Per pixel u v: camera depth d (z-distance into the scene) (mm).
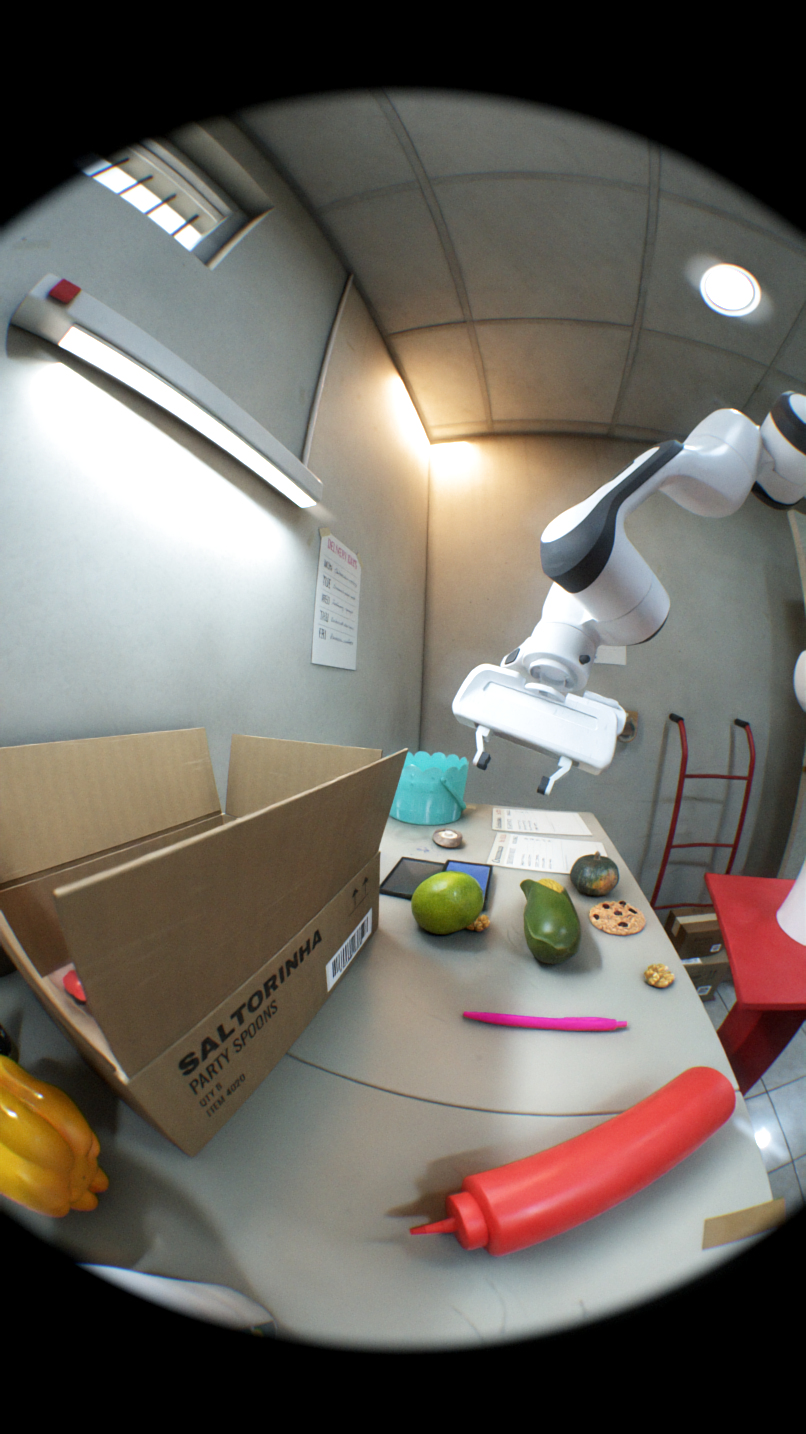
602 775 1352
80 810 241
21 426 124
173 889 95
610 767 1340
